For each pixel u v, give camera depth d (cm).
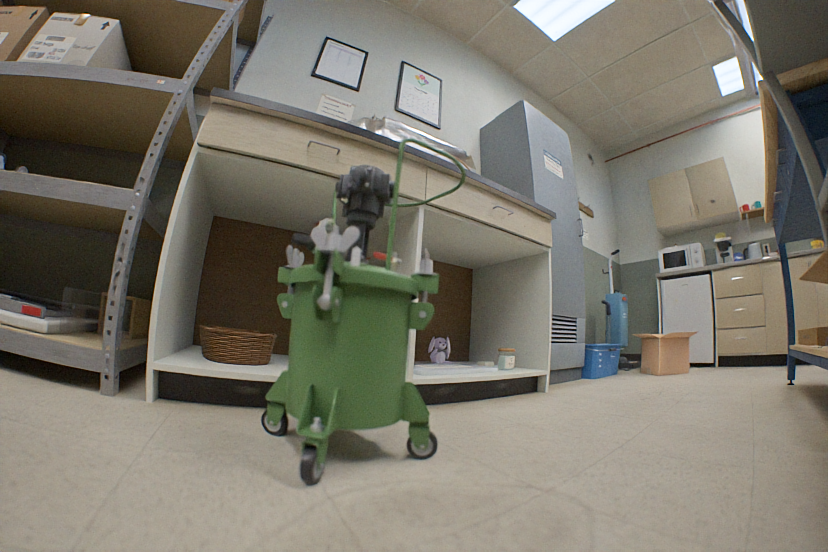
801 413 40.9
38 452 18.6
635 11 152.6
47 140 70.1
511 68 252.9
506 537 27.8
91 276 85.3
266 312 126.2
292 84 143.5
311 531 26.9
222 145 70.1
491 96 234.9
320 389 46.7
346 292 49.6
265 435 55.3
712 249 229.1
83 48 46.1
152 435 39.5
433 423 79.9
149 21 68.5
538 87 272.3
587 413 87.3
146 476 27.1
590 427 71.5
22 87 39.1
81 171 83.0
